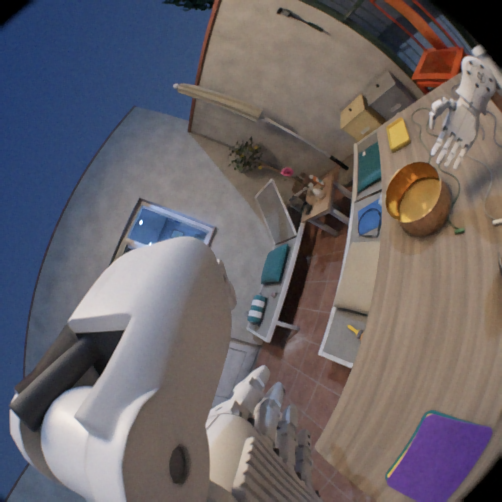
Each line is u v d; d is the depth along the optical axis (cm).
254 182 277.0
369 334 47.3
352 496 48.0
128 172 233.6
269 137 231.7
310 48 97.2
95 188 220.3
